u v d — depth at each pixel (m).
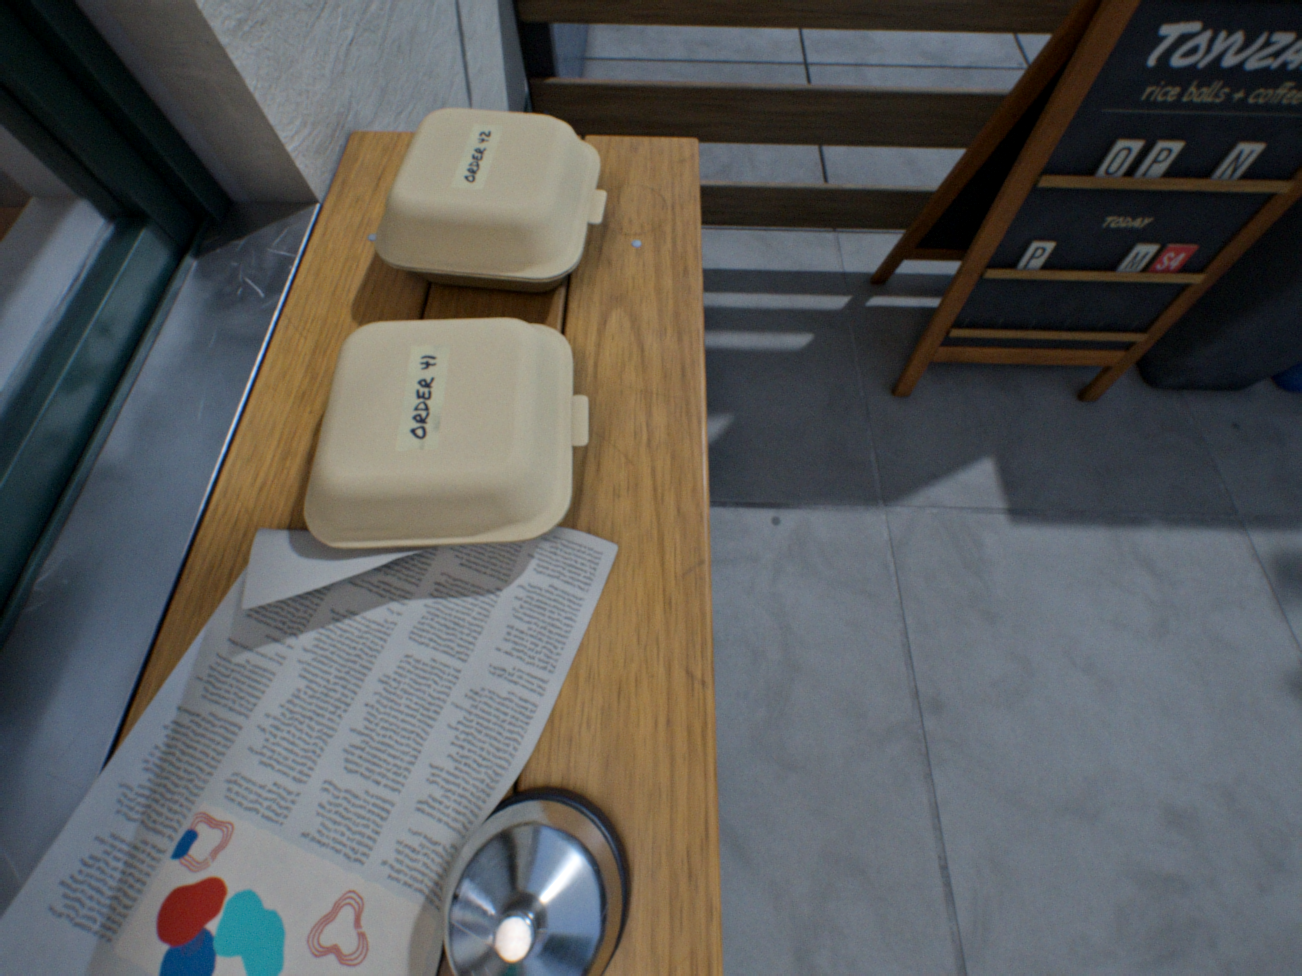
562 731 0.304
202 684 0.312
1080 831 1.096
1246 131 0.975
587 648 0.323
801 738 1.162
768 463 1.434
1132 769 1.143
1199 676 1.221
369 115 0.558
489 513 0.299
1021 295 1.258
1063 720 1.181
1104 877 1.064
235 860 0.277
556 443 0.328
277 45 0.419
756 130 1.361
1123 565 1.327
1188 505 1.394
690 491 0.366
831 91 1.272
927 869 1.067
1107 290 1.243
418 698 0.310
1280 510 1.391
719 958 0.264
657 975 0.261
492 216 0.369
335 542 0.305
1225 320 1.326
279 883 0.273
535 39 1.208
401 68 0.626
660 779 0.295
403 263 0.392
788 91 1.274
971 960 1.010
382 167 0.497
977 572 1.316
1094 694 1.204
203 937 0.264
